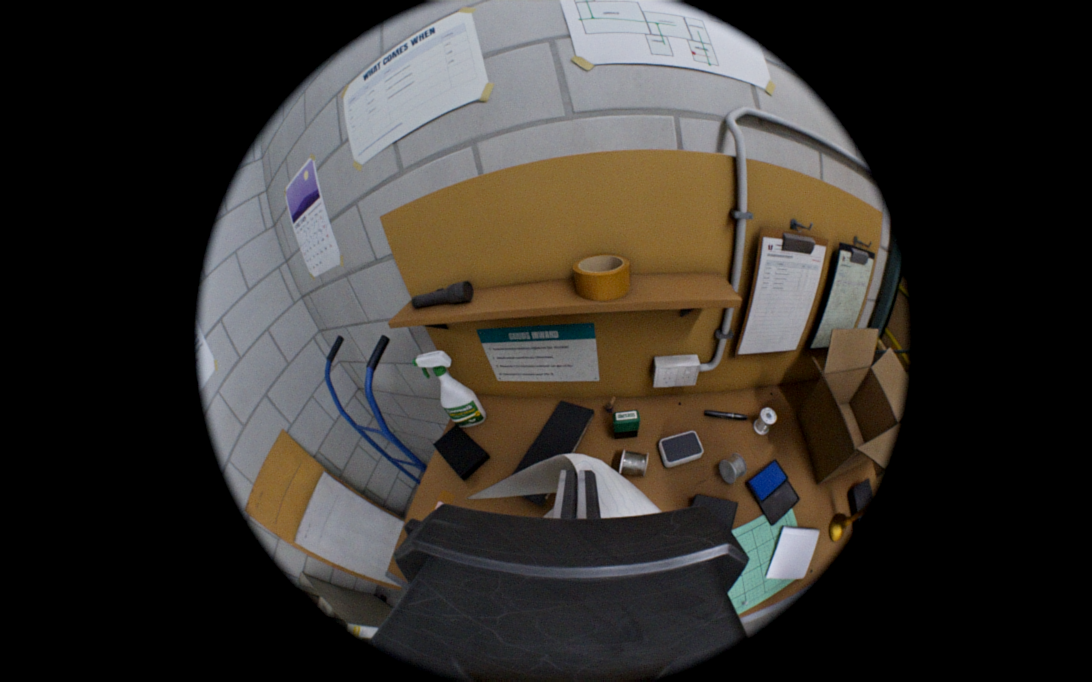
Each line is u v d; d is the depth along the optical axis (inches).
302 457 25.75
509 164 16.56
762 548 10.33
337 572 21.19
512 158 16.22
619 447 23.15
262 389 20.82
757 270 15.43
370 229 21.28
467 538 2.17
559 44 9.36
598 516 3.21
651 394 27.04
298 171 15.74
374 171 17.13
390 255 23.19
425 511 19.65
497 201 17.16
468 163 16.74
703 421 22.92
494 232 18.78
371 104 12.08
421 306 21.14
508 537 2.27
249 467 13.53
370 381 23.23
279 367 25.19
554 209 17.02
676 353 23.01
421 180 17.82
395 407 44.67
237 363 15.82
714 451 19.89
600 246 18.21
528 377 28.40
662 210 15.57
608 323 22.32
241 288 16.38
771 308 16.85
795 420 18.52
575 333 23.58
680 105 11.21
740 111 9.27
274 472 18.59
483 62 10.62
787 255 13.71
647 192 15.02
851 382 14.01
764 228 13.29
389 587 27.86
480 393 32.08
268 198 17.70
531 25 8.05
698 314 20.03
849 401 15.45
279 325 25.52
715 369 23.35
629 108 12.40
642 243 17.43
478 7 6.05
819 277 13.49
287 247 23.88
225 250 11.11
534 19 7.55
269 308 23.13
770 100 7.63
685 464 19.85
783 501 12.64
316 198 18.67
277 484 18.13
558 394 29.41
